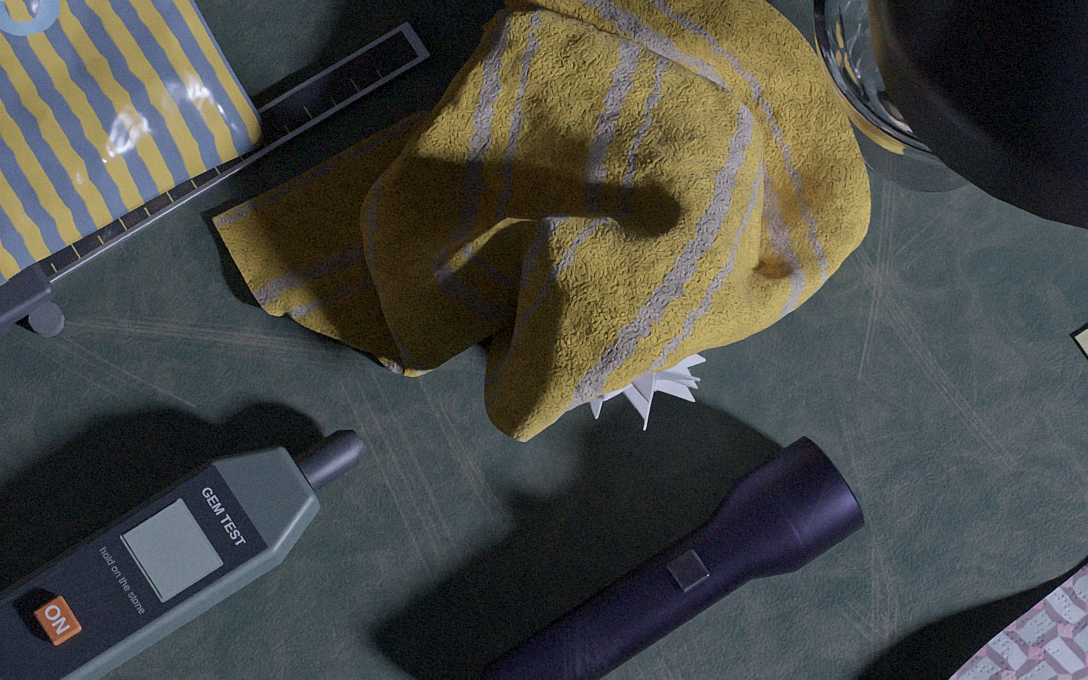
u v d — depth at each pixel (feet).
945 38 2.061
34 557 3.163
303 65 3.304
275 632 3.143
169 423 3.200
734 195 3.116
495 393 3.107
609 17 3.252
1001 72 2.029
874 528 3.171
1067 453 3.191
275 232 3.246
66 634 3.054
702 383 3.211
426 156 3.196
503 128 3.191
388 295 3.153
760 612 3.148
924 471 3.187
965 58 2.049
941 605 3.149
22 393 3.209
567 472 3.187
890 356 3.219
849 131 3.254
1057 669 3.107
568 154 3.151
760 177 3.169
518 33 3.199
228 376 3.214
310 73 3.302
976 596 3.152
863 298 3.236
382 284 3.164
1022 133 2.036
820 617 3.146
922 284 3.240
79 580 3.082
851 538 3.168
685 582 3.051
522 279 3.065
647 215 3.095
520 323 3.053
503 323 3.183
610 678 3.130
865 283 3.240
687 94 3.174
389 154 3.270
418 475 3.186
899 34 2.106
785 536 3.060
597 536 3.169
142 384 3.211
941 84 2.074
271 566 3.137
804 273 3.139
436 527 3.171
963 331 3.226
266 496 3.107
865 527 3.171
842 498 3.067
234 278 3.242
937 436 3.196
